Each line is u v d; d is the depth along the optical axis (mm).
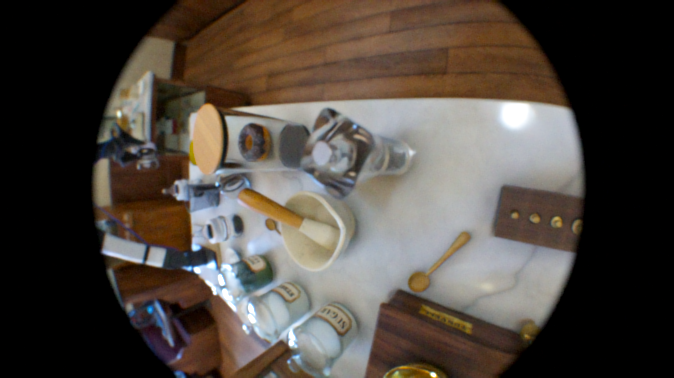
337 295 421
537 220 202
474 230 274
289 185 472
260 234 553
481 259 271
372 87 1307
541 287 228
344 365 429
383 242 353
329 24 1441
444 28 1032
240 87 2127
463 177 277
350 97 1403
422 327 252
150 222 2686
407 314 268
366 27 1285
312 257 371
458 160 278
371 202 359
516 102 233
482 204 266
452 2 984
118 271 2389
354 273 392
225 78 2295
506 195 226
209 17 2205
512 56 872
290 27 1659
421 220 314
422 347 253
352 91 1390
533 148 227
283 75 1747
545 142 218
